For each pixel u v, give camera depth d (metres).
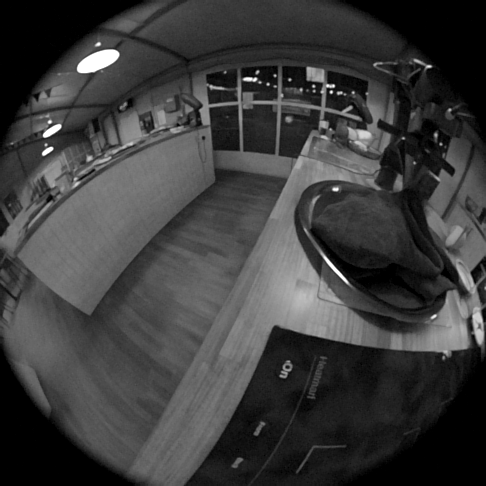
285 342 0.123
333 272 0.174
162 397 0.592
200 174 1.986
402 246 0.131
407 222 0.160
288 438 0.058
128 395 0.540
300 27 0.453
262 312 0.148
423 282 0.126
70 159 2.824
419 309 0.111
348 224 0.175
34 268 0.395
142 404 0.521
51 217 0.503
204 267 1.291
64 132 2.168
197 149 1.737
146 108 2.142
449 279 0.107
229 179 2.420
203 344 0.127
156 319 0.971
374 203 0.179
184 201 1.877
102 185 0.846
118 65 0.774
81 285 0.818
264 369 0.107
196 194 2.058
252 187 2.204
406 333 0.104
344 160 0.517
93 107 1.687
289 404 0.083
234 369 0.111
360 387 0.080
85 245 0.828
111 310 0.973
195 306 1.058
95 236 0.906
